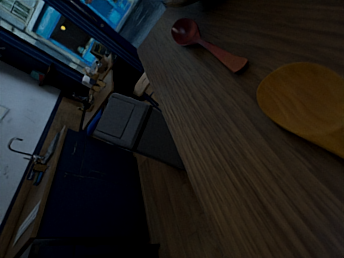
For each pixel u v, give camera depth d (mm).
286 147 118
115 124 1170
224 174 142
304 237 94
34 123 2139
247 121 147
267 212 110
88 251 1043
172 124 221
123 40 2834
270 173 118
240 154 139
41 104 2436
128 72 3181
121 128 1166
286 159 115
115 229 1343
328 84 109
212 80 202
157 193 1728
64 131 1650
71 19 2449
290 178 109
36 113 2266
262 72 157
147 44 439
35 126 2119
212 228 131
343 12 128
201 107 196
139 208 1655
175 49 308
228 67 183
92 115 1816
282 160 116
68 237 1094
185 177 1557
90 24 2551
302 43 141
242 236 114
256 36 181
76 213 1225
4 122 1883
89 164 1607
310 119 109
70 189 1316
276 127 128
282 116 120
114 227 1349
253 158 131
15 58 2523
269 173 119
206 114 185
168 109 243
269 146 126
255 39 180
